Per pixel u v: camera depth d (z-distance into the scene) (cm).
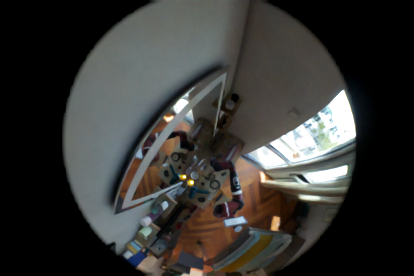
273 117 56.7
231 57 28.3
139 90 9.7
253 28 11.9
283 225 99.8
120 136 10.0
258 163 173.8
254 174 174.6
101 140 5.8
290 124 47.7
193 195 89.4
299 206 97.1
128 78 6.4
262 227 114.4
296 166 86.5
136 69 6.6
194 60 15.5
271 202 143.8
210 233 118.1
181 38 7.8
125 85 6.7
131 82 7.3
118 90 6.0
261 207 141.6
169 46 7.9
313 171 48.9
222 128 86.1
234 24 9.9
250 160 186.7
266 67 29.9
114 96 5.8
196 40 10.4
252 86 48.1
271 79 34.2
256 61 30.5
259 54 25.3
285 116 46.9
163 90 14.8
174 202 42.4
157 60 8.6
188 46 10.7
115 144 9.2
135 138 14.1
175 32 5.8
